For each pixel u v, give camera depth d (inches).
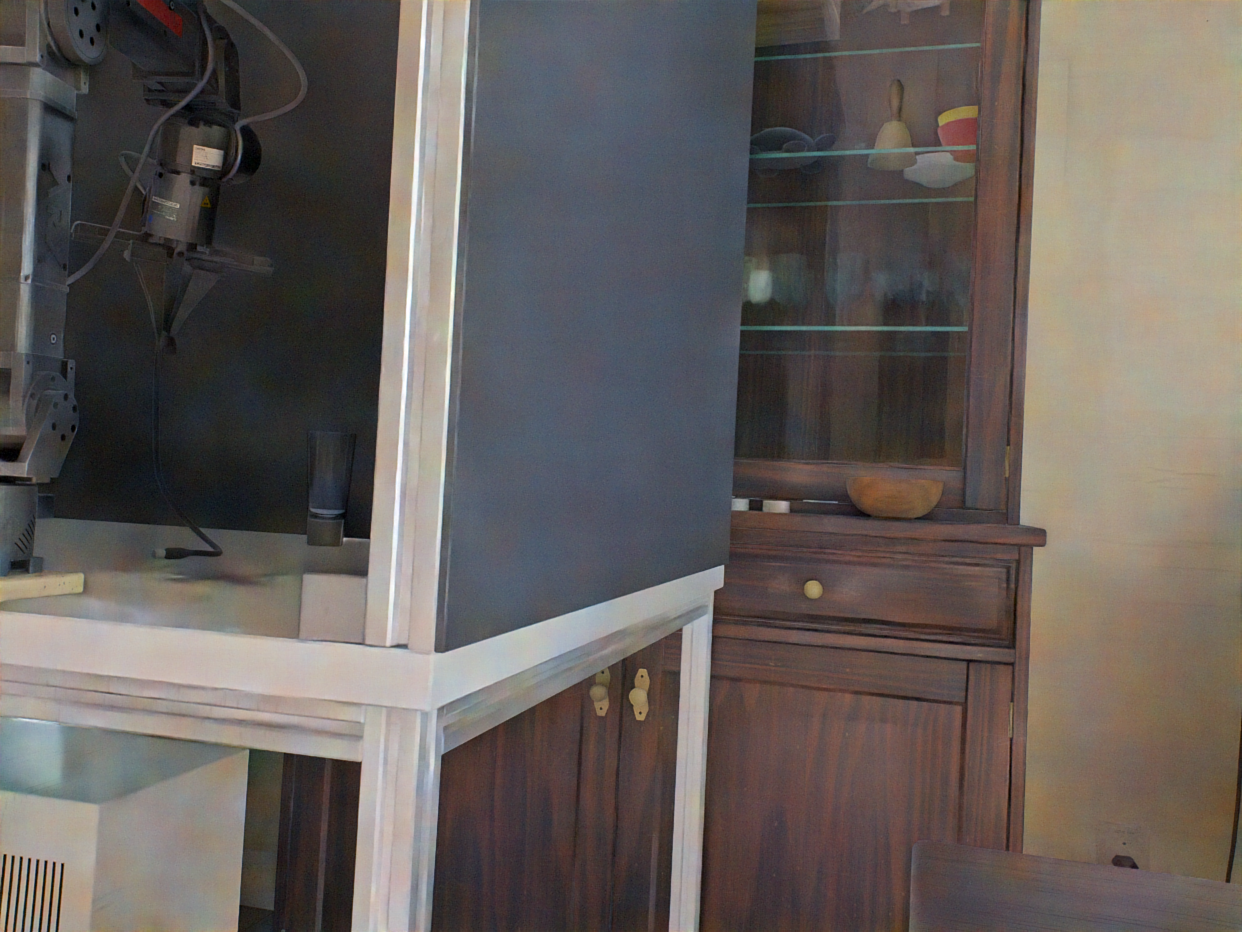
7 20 27.45
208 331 63.63
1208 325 70.27
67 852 43.14
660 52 36.72
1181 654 69.78
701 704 53.07
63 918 43.04
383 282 60.71
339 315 61.36
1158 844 69.63
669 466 40.71
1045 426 72.65
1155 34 71.99
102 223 66.01
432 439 21.98
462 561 22.38
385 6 61.49
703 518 47.66
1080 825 70.92
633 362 35.00
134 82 65.86
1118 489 71.25
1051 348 72.78
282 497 61.79
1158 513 70.54
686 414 43.30
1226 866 68.56
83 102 66.81
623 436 34.18
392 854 22.20
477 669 24.02
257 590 31.62
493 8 22.83
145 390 64.61
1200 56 71.19
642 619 38.55
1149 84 71.93
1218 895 14.00
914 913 12.88
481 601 23.45
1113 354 71.73
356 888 22.38
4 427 27.37
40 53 27.40
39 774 46.59
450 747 23.76
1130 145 72.07
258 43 63.63
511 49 23.88
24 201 27.53
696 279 44.07
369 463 60.42
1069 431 72.23
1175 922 12.97
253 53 63.69
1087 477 71.79
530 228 25.43
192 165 37.74
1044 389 72.78
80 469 65.59
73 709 24.46
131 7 31.92
